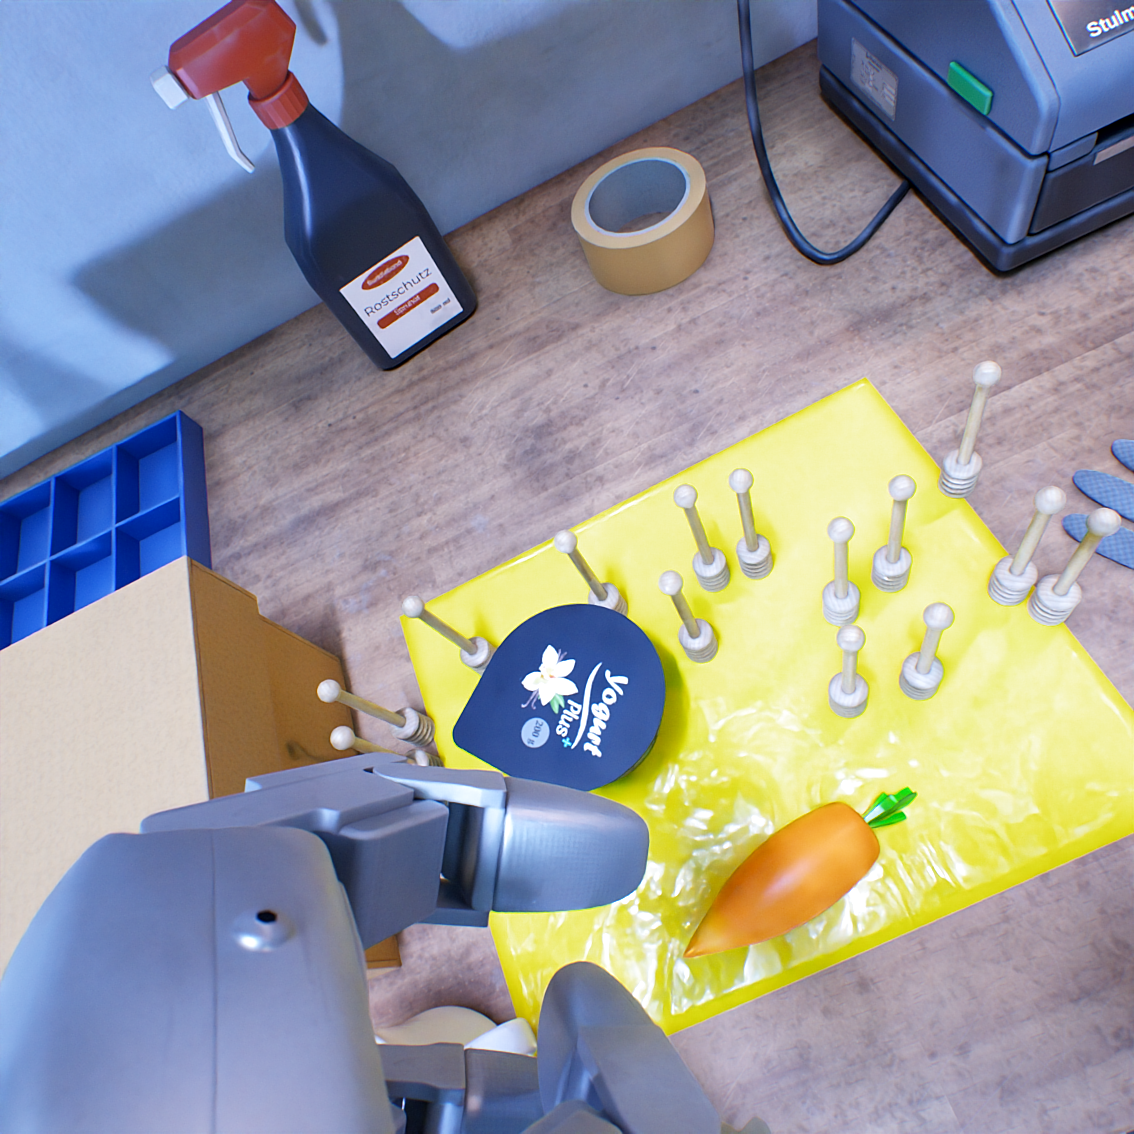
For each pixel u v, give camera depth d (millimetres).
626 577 502
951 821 388
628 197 618
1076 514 426
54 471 744
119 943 74
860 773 410
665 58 638
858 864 365
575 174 683
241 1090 64
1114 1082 327
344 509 604
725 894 374
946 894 376
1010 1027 347
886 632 436
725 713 446
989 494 450
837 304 538
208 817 110
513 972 424
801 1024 372
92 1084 60
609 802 157
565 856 145
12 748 394
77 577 666
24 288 624
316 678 501
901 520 381
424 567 556
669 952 404
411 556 564
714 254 593
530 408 587
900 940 374
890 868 388
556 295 628
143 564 646
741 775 429
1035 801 380
